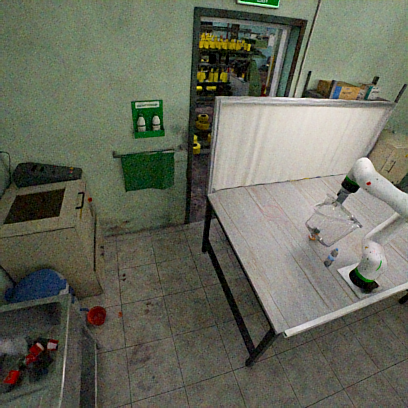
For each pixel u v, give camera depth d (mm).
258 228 1855
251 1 1595
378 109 2135
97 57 1580
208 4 1561
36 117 1703
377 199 2277
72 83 1637
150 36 1595
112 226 2660
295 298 1408
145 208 2636
